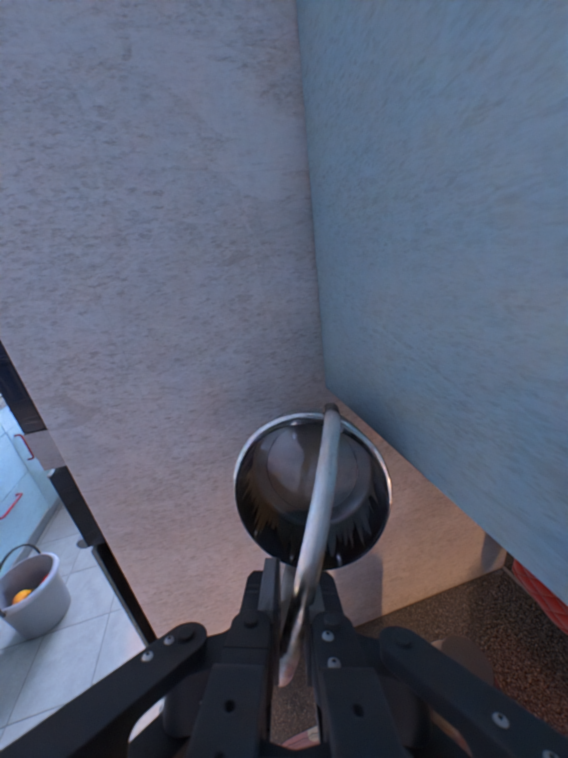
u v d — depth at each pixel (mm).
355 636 80
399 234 141
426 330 138
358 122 153
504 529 120
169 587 343
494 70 87
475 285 108
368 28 131
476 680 66
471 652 263
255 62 194
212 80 192
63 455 257
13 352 220
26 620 1287
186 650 76
